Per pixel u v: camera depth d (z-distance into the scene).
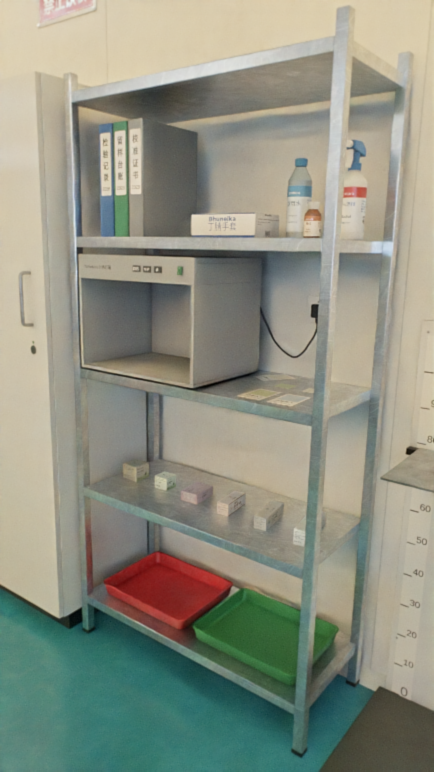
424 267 1.582
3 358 2.011
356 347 1.738
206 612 1.983
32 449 1.999
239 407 1.526
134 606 1.998
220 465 2.129
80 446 1.945
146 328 2.066
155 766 1.568
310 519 1.453
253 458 2.035
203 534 1.679
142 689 1.840
